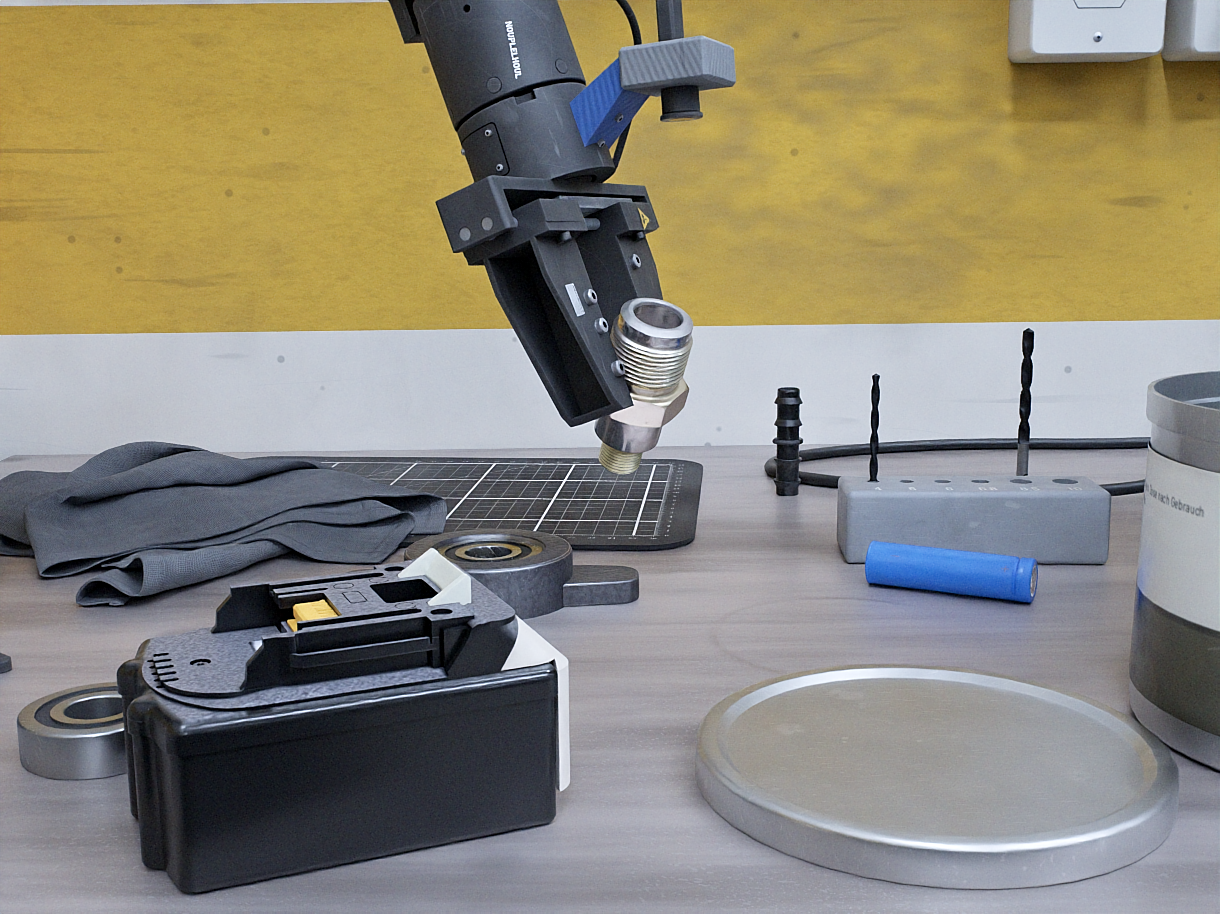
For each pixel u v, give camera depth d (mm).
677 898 338
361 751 351
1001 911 330
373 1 890
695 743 432
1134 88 906
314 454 924
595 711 460
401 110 903
